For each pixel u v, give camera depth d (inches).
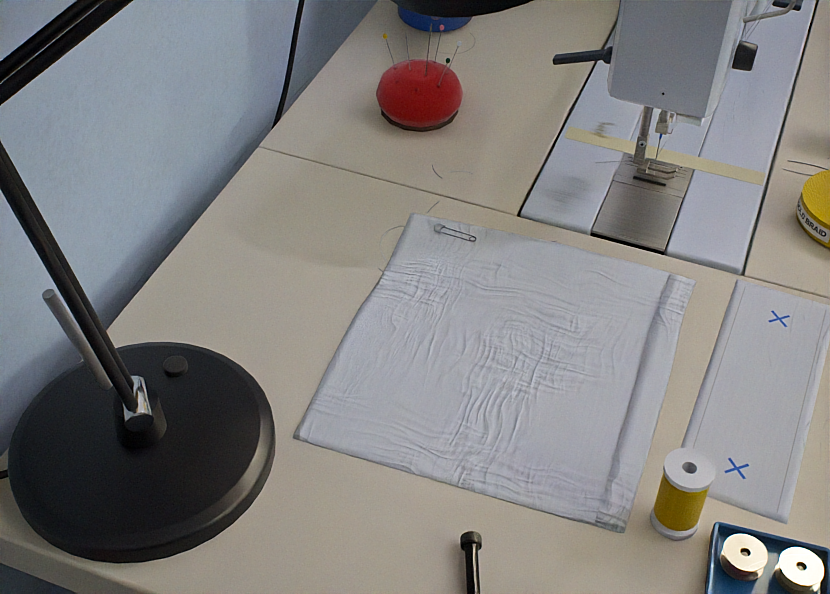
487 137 39.29
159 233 37.15
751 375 31.45
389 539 27.41
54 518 26.89
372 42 43.60
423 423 30.00
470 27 44.50
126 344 31.93
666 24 32.07
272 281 33.88
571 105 40.79
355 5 48.07
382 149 38.69
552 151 38.59
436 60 42.76
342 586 26.47
